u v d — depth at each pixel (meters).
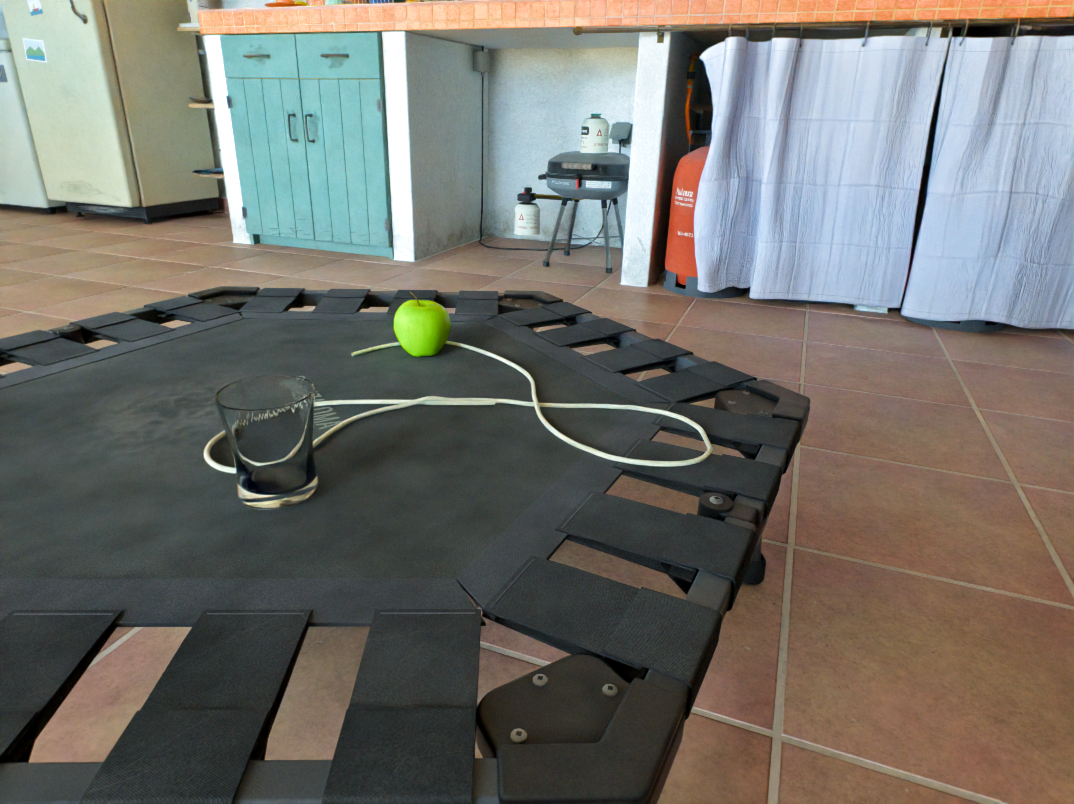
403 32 2.492
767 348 1.861
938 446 1.321
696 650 0.434
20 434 0.712
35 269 2.537
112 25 3.170
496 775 0.352
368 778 0.346
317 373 0.894
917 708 0.730
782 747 0.681
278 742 0.673
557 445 0.716
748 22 2.073
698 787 0.638
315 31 2.600
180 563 0.518
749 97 2.150
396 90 2.580
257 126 2.837
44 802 0.333
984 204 1.915
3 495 0.601
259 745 0.378
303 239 3.026
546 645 0.804
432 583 0.501
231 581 0.498
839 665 0.785
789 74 2.007
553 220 3.288
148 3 3.317
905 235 2.106
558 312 1.168
